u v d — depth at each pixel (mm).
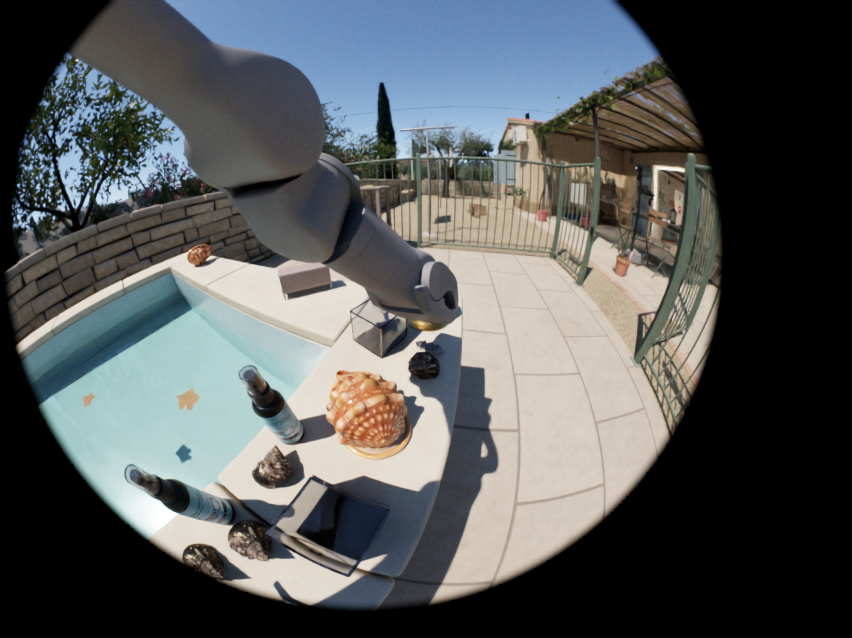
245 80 54
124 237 958
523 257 1941
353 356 349
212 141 68
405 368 312
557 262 1703
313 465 159
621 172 2758
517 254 2048
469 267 1850
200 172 90
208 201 1740
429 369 279
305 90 85
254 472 122
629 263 982
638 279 916
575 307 971
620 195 3022
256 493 107
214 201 1768
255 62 55
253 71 56
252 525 58
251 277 715
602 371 453
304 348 469
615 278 1106
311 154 101
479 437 470
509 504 184
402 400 194
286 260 2402
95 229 661
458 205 6628
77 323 302
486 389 663
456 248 2405
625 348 459
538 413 462
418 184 2255
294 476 141
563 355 670
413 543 56
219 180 96
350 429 165
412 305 208
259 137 69
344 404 186
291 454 171
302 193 117
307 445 186
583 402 387
